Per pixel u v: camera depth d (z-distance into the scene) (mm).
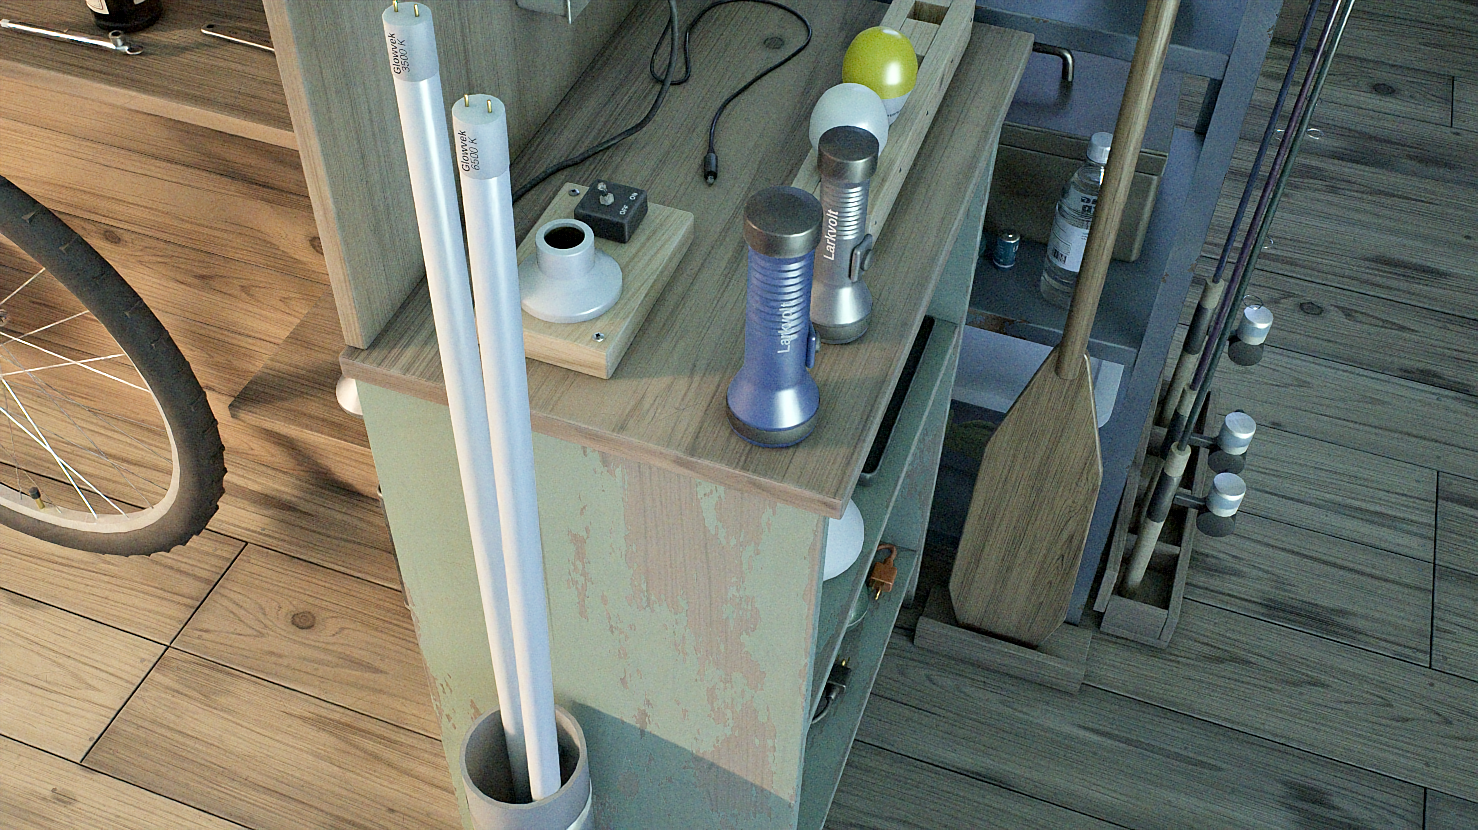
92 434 2208
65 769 1819
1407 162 2742
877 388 1040
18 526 1868
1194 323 2062
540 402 1025
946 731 1879
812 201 890
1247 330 2027
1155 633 1953
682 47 1339
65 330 2104
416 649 1951
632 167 1213
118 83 1249
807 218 878
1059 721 1892
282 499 2126
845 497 972
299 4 863
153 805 1787
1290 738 1881
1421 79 2935
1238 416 1888
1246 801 1818
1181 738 1878
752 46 1342
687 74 1302
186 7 1334
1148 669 1950
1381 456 2228
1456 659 1969
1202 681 1938
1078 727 1887
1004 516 1781
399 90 820
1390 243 2574
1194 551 2089
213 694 1897
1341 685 1938
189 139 1720
